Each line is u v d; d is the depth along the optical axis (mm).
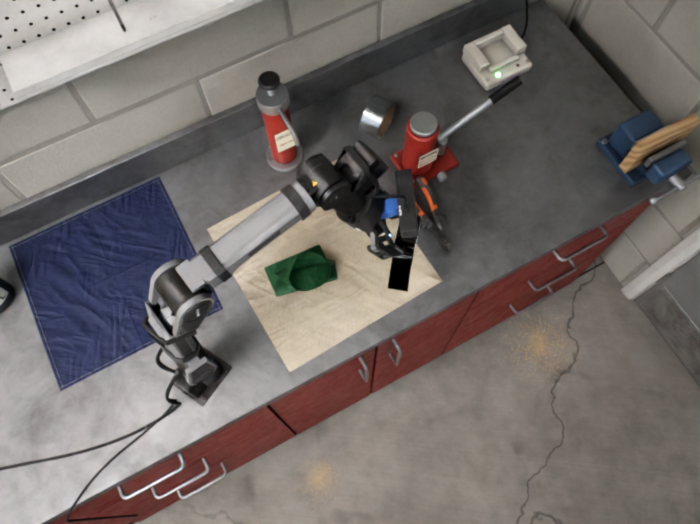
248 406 1235
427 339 1656
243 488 2022
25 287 1335
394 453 2058
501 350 2185
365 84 1527
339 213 1027
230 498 2011
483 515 1983
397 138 1467
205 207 1404
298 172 925
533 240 1364
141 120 1285
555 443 2064
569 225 1377
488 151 1451
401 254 1139
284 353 1274
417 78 1532
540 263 1525
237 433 1447
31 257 1362
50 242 1375
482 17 1551
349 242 1366
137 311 1312
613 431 2076
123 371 1265
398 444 2069
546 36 1577
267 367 1265
